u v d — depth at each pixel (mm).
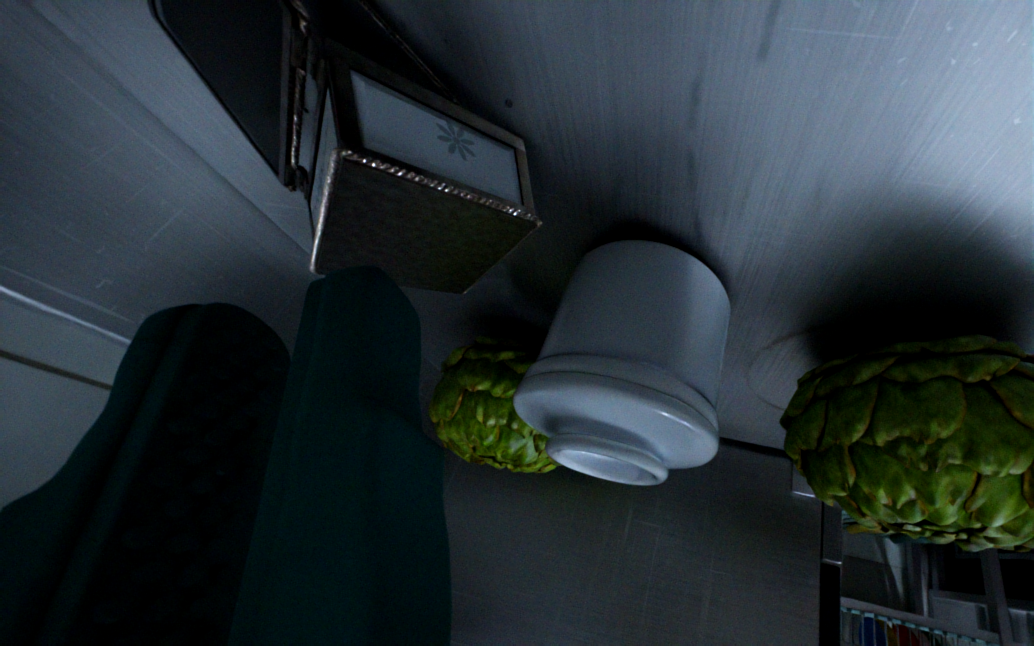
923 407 142
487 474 389
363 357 55
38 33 135
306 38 94
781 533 362
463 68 119
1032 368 139
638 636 327
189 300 189
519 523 368
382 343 60
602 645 324
